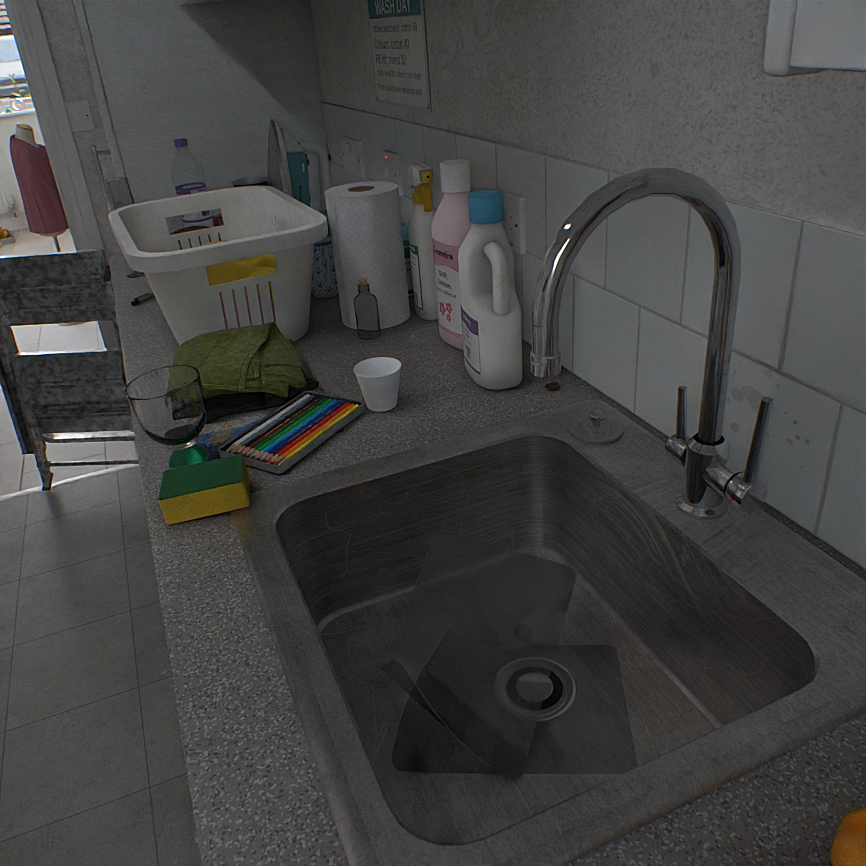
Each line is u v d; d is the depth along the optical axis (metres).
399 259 1.301
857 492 0.684
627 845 0.487
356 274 1.283
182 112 1.859
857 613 0.648
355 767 0.552
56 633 2.015
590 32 0.887
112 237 2.389
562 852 0.482
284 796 0.537
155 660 1.904
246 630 0.690
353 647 0.895
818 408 0.703
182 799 1.549
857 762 0.526
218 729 0.593
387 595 0.969
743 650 0.709
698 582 0.753
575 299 1.055
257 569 0.760
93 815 1.528
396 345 1.258
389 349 1.245
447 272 1.168
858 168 0.611
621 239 0.921
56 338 4.051
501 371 1.063
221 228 1.534
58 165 2.238
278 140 1.772
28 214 3.960
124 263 1.849
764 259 0.718
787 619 0.651
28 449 2.633
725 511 0.786
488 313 1.031
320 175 1.879
